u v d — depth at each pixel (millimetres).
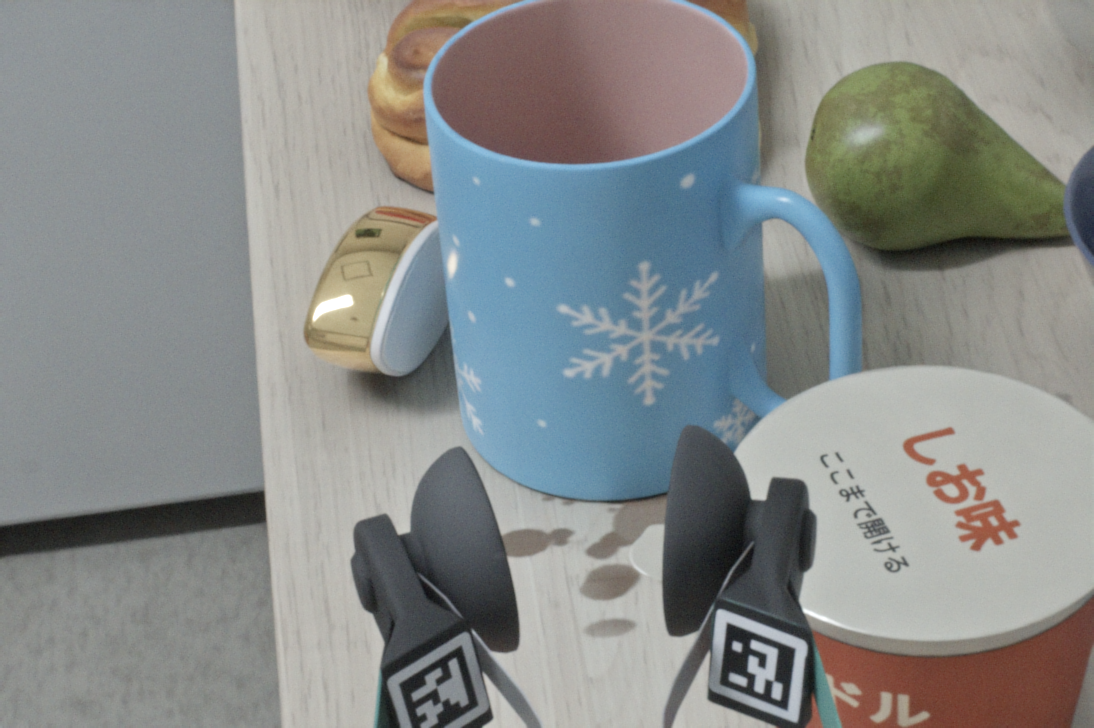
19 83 1654
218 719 1764
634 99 833
